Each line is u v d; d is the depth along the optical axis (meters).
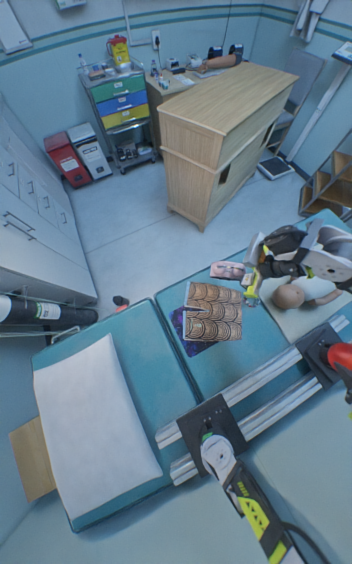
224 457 0.311
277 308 0.590
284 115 1.480
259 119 0.945
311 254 0.232
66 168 1.596
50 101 1.270
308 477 0.310
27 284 0.704
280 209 1.637
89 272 1.329
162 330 0.594
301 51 1.162
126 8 0.981
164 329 0.597
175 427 0.448
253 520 0.186
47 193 1.210
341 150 1.352
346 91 1.109
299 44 1.184
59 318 0.878
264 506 0.195
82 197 1.789
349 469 0.282
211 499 0.368
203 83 0.924
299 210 1.628
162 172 1.889
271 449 0.421
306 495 0.281
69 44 1.028
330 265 0.223
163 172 1.889
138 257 1.482
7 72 0.995
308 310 0.584
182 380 0.526
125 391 0.472
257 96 0.846
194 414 0.454
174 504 0.397
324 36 1.023
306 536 0.132
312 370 0.484
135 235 1.571
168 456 0.453
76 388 0.440
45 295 0.856
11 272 0.599
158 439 0.439
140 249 1.512
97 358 0.482
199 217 1.402
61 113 1.380
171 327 0.594
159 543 0.315
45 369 0.494
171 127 0.874
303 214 1.575
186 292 0.629
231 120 0.747
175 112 0.789
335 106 1.224
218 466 0.299
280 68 1.419
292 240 0.258
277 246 0.273
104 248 1.530
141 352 0.561
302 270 0.281
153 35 1.165
